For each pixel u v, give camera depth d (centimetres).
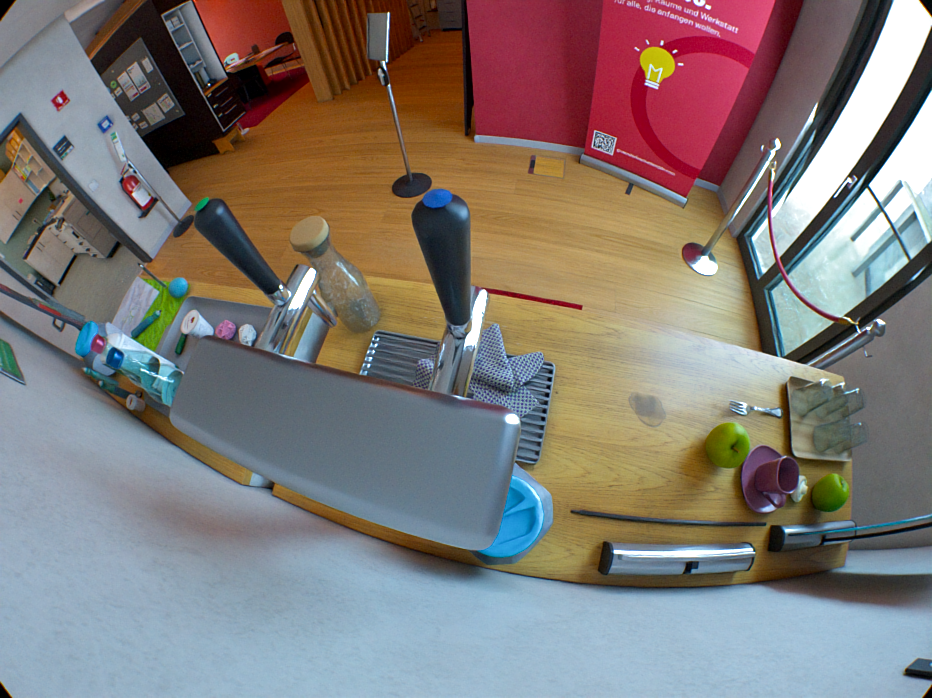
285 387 18.1
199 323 63.0
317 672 12.3
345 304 75.2
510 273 184.5
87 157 123.2
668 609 33.0
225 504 37.8
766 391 58.5
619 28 113.1
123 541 13.8
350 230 209.2
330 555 36.1
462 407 17.1
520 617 29.7
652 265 181.9
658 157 181.5
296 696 9.4
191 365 19.3
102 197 154.4
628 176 210.0
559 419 61.1
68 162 106.3
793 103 96.7
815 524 41.1
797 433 52.8
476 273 186.0
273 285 21.9
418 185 219.7
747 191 122.8
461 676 16.0
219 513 32.9
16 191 136.2
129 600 8.9
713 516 49.7
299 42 240.9
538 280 181.4
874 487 52.7
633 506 53.0
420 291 75.0
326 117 297.2
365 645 17.4
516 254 189.9
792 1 51.6
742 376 60.7
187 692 5.8
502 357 61.9
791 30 69.3
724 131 162.1
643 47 116.5
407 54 381.1
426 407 17.1
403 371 65.0
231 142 306.1
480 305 22.9
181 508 27.4
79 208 184.4
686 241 189.2
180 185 289.4
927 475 29.0
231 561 22.1
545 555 51.0
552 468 57.4
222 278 205.0
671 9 85.9
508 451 16.1
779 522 46.0
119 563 11.2
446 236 12.5
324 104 317.3
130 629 7.0
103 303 220.6
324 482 15.7
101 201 154.8
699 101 126.1
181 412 17.8
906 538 29.2
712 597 36.6
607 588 45.7
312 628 17.3
